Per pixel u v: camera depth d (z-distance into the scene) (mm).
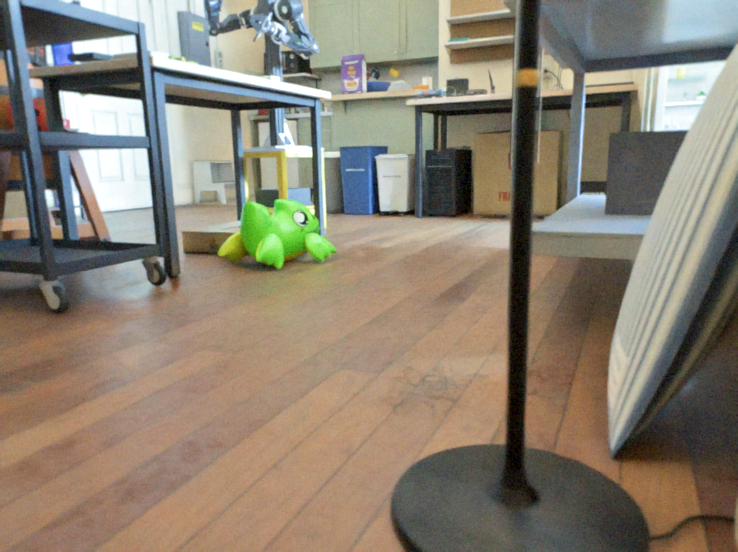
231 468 785
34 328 1483
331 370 1141
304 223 2360
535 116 577
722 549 612
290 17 3001
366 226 3587
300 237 2343
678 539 628
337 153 4433
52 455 834
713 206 718
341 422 914
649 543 607
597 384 1047
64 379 1126
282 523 665
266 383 1081
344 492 723
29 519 687
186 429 903
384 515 675
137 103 5202
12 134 1559
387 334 1367
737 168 695
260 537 641
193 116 5860
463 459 757
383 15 6144
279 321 1497
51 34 1785
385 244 2813
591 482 701
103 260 1728
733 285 726
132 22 1774
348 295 1769
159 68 1950
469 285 1874
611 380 892
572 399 985
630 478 744
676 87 5475
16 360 1243
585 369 1121
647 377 776
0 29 1718
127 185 5153
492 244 2742
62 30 1732
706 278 722
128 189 5166
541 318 1477
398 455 810
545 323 1432
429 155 3990
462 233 3162
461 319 1482
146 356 1248
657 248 815
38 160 1524
